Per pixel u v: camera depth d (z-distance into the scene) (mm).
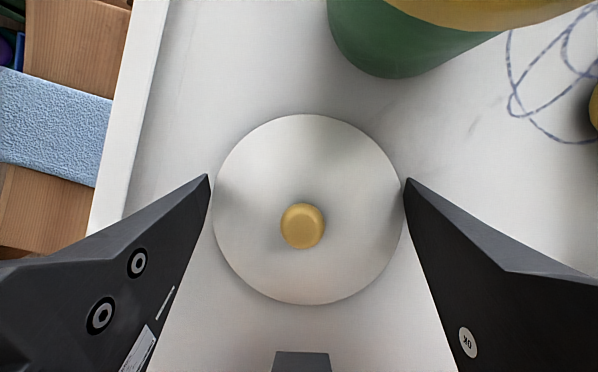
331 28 119
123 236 84
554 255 130
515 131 126
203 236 142
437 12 52
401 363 141
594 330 56
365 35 87
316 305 141
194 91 135
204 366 148
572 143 125
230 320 145
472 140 128
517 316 69
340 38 111
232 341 146
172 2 123
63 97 353
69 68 359
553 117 125
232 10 130
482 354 81
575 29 122
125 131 127
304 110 132
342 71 129
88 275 68
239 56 132
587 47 122
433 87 127
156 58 124
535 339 65
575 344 59
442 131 129
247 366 147
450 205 101
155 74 126
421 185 116
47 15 355
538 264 74
